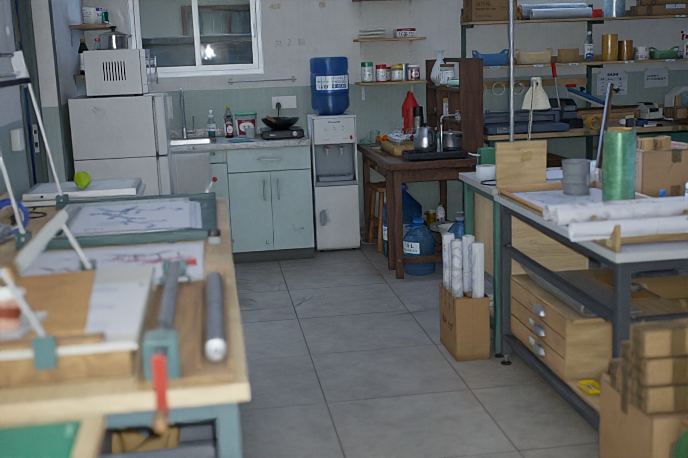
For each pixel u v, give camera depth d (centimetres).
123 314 186.3
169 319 178.0
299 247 615.2
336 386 386.5
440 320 436.6
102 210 340.0
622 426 258.6
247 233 608.0
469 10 635.3
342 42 648.9
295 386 388.2
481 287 407.5
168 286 202.0
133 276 218.3
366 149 622.5
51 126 495.4
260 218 607.4
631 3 675.3
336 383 390.0
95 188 378.4
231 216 604.3
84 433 149.3
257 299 526.5
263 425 349.0
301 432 341.4
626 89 687.2
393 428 341.9
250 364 417.6
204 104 642.6
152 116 513.2
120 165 515.6
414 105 648.0
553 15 641.0
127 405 160.4
